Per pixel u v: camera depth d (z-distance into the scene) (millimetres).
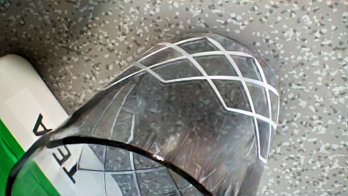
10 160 277
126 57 318
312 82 292
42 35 327
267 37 287
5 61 317
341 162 310
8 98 300
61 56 330
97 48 320
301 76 292
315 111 300
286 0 274
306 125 306
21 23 327
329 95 293
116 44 315
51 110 332
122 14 305
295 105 302
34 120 312
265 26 284
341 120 298
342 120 298
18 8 322
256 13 282
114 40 314
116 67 323
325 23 274
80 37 320
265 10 280
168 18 298
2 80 302
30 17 323
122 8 303
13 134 290
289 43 285
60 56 330
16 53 339
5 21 330
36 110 318
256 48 292
